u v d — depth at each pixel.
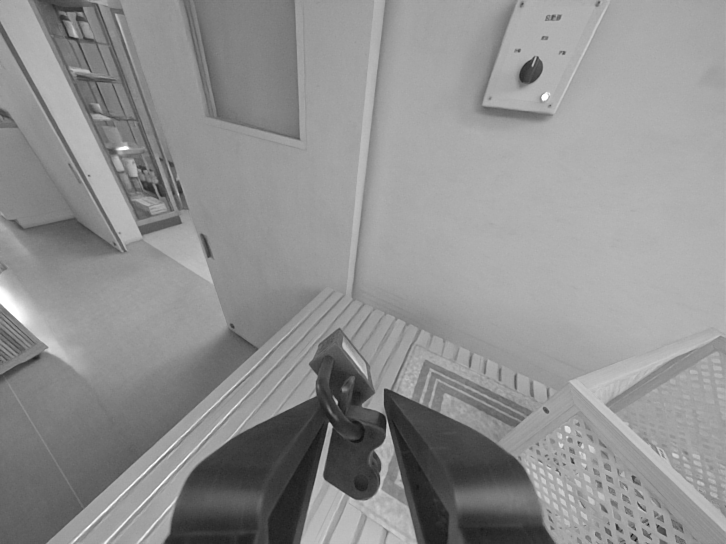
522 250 0.551
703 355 0.340
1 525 0.867
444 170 0.557
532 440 0.285
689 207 0.396
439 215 0.611
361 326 0.680
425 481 0.089
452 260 0.649
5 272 1.826
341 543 0.342
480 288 0.646
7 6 1.389
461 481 0.056
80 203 2.101
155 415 1.188
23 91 1.539
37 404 1.172
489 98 0.435
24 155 2.137
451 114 0.501
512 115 0.454
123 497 0.360
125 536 0.326
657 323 0.487
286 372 0.534
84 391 1.239
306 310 0.689
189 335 1.567
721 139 0.351
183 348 1.489
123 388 1.270
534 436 0.282
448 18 0.438
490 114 0.469
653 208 0.417
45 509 0.908
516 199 0.512
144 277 1.947
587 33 0.350
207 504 0.053
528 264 0.558
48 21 1.948
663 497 0.187
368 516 0.364
